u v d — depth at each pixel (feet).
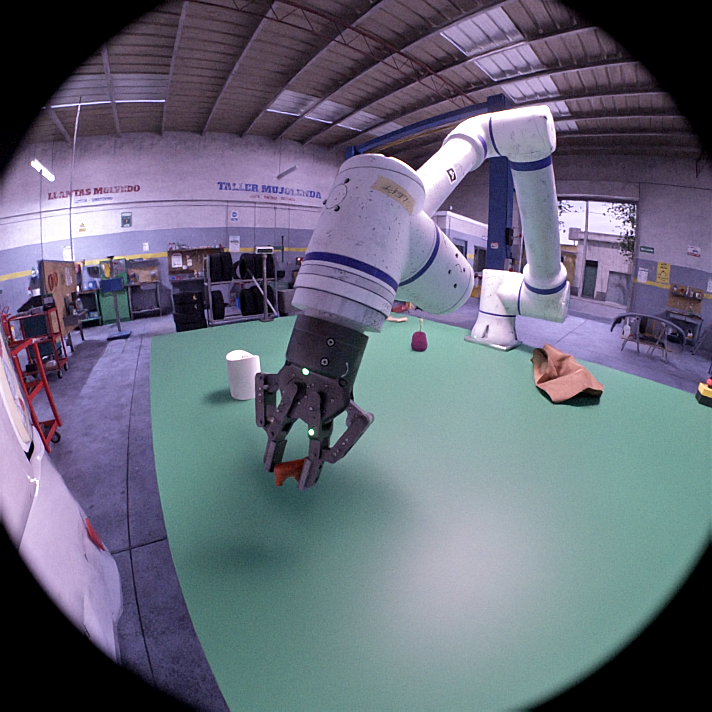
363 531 0.974
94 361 9.836
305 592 0.709
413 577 0.773
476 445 1.515
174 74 10.034
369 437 1.605
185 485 1.102
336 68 12.567
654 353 13.583
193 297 14.456
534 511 1.003
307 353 0.807
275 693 0.384
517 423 1.720
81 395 6.872
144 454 4.969
